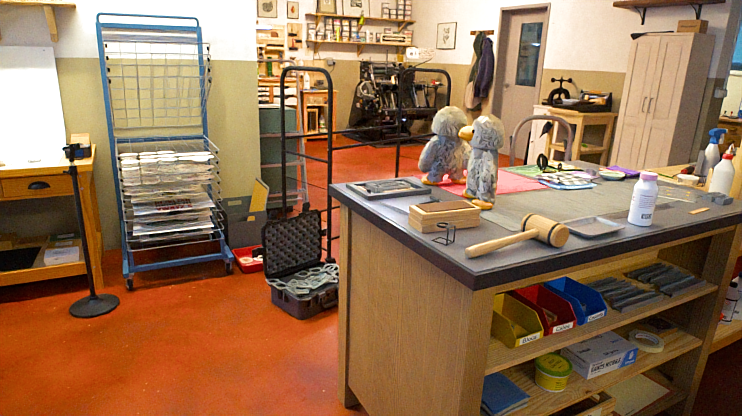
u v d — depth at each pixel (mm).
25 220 2964
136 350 2166
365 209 1424
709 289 1627
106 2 2843
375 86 7255
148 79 3072
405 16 8475
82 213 2366
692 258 1762
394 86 7333
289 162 3912
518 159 6800
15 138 2774
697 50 4141
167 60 3092
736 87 6681
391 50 8704
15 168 2337
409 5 8415
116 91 3005
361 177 5465
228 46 3244
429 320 1250
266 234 2553
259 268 3011
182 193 2879
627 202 1557
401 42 8429
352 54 8374
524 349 1252
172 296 2664
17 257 2640
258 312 2533
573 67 5639
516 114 6795
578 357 1516
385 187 1567
